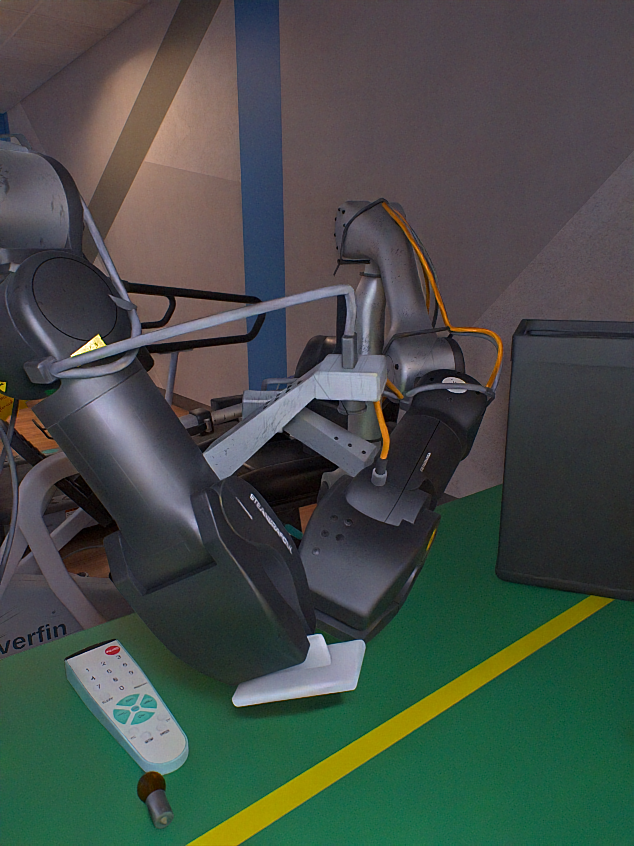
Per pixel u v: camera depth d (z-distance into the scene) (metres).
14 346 0.327
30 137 7.120
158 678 0.661
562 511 0.793
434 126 2.663
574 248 2.265
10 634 1.558
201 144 4.192
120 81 5.015
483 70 2.434
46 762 0.553
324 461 1.797
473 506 1.101
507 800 0.510
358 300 0.788
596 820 0.491
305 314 3.598
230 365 4.381
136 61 4.737
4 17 4.686
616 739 0.573
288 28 3.299
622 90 2.046
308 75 3.237
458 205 2.633
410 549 0.442
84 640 0.728
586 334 0.901
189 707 0.618
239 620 0.365
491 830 0.484
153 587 0.378
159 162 4.717
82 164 5.979
